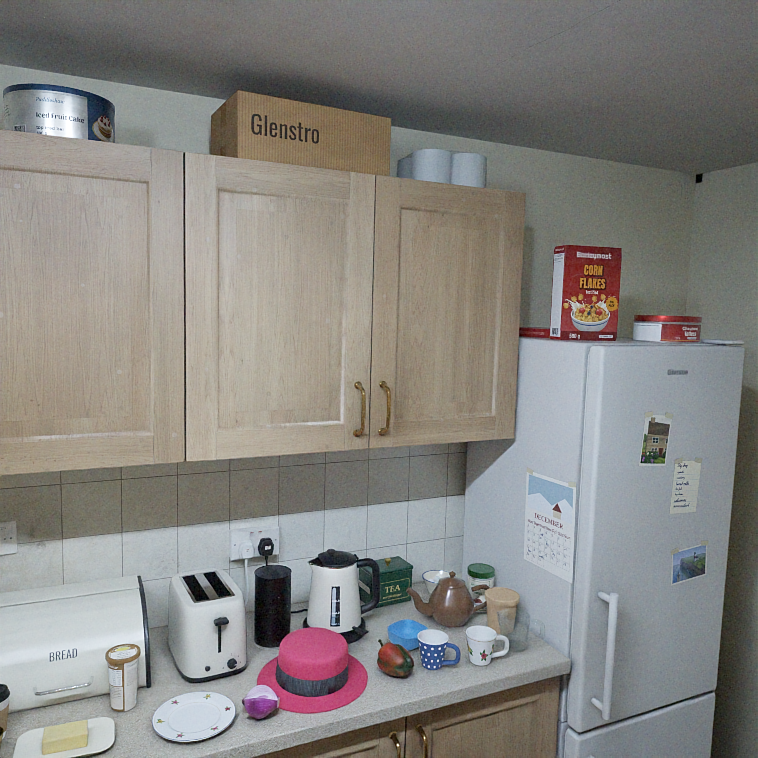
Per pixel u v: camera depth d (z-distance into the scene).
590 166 2.401
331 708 1.532
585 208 2.412
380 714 1.543
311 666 1.560
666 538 1.855
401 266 1.772
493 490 2.122
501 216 1.882
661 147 2.226
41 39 1.447
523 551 1.989
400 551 2.233
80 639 1.572
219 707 1.512
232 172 1.551
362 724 1.525
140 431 1.531
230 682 1.634
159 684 1.617
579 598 1.775
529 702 1.790
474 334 1.885
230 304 1.585
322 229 1.660
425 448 2.231
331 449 1.733
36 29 1.394
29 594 1.677
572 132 2.072
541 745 1.816
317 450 1.717
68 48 1.494
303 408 1.689
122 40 1.440
